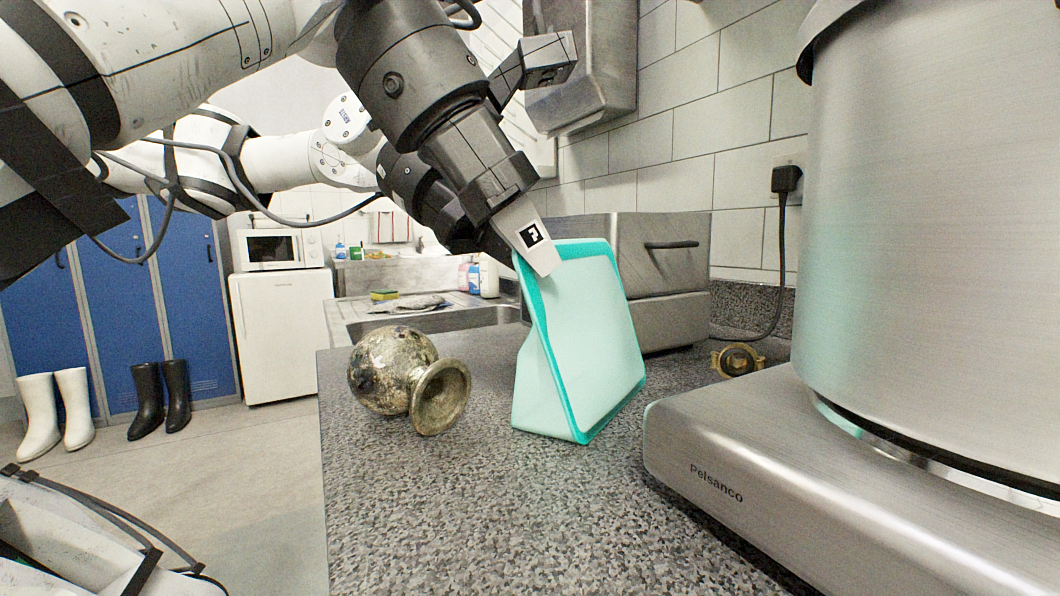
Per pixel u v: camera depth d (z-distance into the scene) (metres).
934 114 0.161
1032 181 0.141
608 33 0.818
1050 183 0.138
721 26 0.697
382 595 0.197
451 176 0.282
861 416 0.199
